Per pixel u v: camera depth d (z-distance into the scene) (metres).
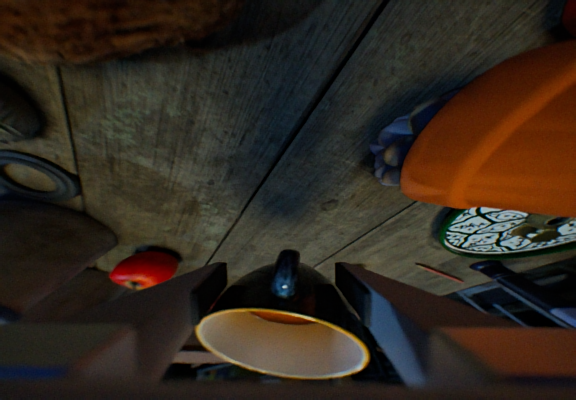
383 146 0.111
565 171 0.056
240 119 0.124
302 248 0.236
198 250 0.239
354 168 0.152
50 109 0.120
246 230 0.210
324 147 0.139
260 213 0.190
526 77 0.056
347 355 0.071
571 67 0.051
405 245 0.231
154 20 0.065
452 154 0.071
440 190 0.085
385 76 0.108
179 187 0.166
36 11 0.053
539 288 0.208
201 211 0.188
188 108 0.120
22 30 0.058
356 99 0.116
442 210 0.187
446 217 0.180
